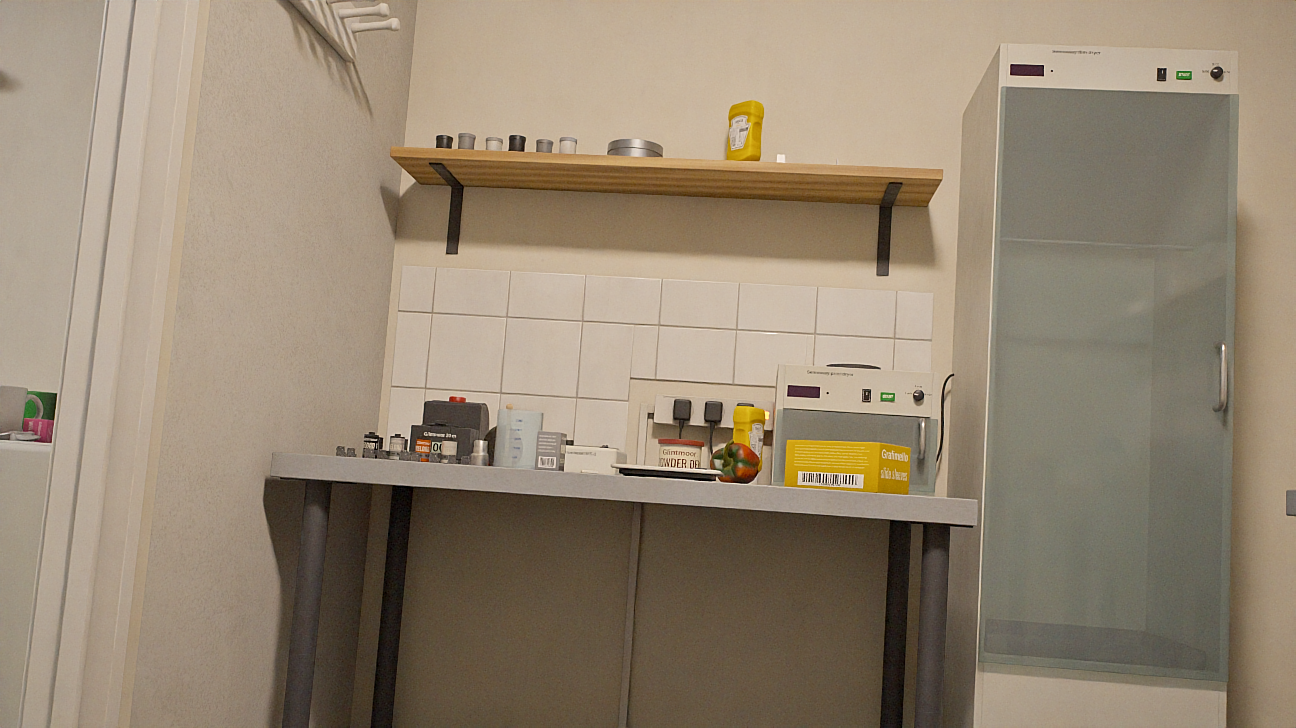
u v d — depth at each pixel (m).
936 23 2.338
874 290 2.286
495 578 2.297
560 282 2.344
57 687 1.408
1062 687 1.833
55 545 1.440
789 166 2.130
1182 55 1.924
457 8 2.433
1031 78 1.942
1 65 2.512
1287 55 2.269
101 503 1.435
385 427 2.350
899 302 2.279
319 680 2.111
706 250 2.330
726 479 2.019
